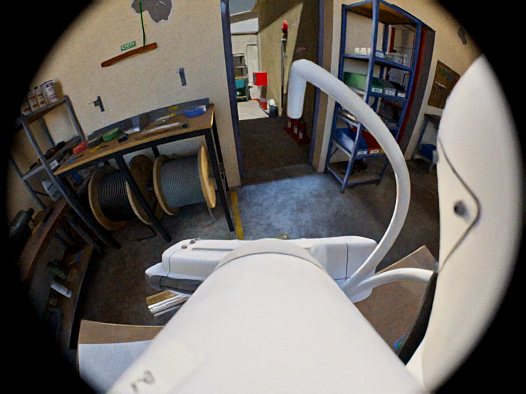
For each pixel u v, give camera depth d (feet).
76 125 3.069
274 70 11.813
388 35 3.482
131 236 4.594
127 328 0.889
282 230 4.769
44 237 1.844
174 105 3.897
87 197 4.409
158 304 0.468
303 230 4.735
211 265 0.386
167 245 4.411
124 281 3.444
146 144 2.655
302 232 4.686
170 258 0.393
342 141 5.358
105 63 2.472
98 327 0.818
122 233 4.666
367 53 3.090
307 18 5.523
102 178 3.543
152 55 2.952
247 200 5.732
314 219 5.014
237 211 5.365
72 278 2.485
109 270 3.612
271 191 6.033
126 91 3.287
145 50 2.706
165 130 2.664
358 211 5.153
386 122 4.330
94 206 3.195
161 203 3.738
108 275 3.490
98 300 2.879
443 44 3.463
